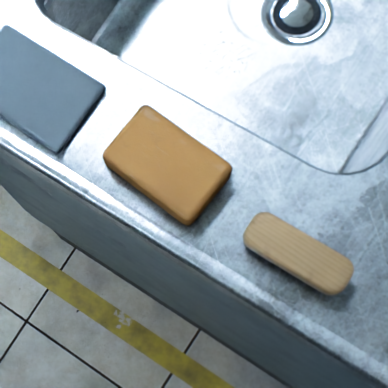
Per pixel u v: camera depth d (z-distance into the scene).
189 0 1.054
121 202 0.751
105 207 0.752
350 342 0.681
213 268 0.718
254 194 0.728
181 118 0.759
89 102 0.770
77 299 1.611
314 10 1.015
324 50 1.001
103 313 1.594
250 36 1.025
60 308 1.614
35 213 1.425
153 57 1.045
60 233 1.502
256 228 0.687
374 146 0.822
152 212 0.743
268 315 0.702
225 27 1.035
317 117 0.982
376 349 0.676
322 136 0.975
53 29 0.809
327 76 0.992
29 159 0.779
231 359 1.524
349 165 0.933
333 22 1.007
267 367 1.344
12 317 1.630
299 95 0.993
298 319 0.693
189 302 1.128
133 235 0.777
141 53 1.050
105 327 1.586
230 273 0.714
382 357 0.673
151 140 0.723
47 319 1.614
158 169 0.716
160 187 0.711
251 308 0.726
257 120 0.997
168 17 1.054
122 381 1.555
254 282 0.709
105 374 1.565
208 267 0.719
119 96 0.778
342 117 0.976
